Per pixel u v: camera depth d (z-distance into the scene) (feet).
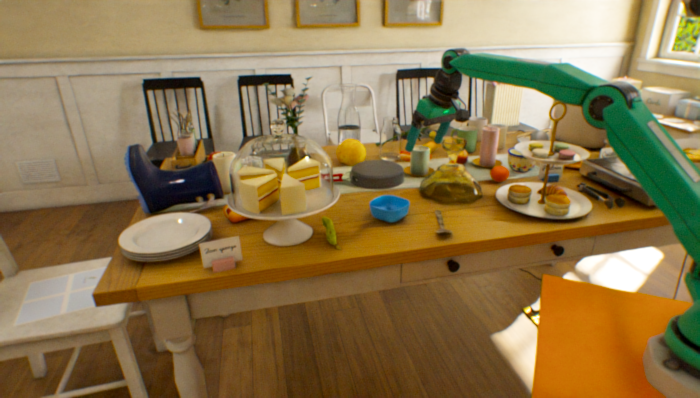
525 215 4.050
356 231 3.777
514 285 7.279
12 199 10.045
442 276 3.887
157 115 10.128
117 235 9.002
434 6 10.669
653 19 11.701
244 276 3.202
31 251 8.418
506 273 7.613
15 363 5.727
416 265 3.750
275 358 5.780
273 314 6.621
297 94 10.726
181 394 3.689
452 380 5.418
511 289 7.176
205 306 3.403
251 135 10.851
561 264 7.871
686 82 11.057
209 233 3.573
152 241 3.442
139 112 10.008
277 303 3.558
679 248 8.371
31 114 9.491
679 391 2.352
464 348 5.930
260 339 6.117
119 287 3.028
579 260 7.993
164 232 3.578
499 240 3.666
